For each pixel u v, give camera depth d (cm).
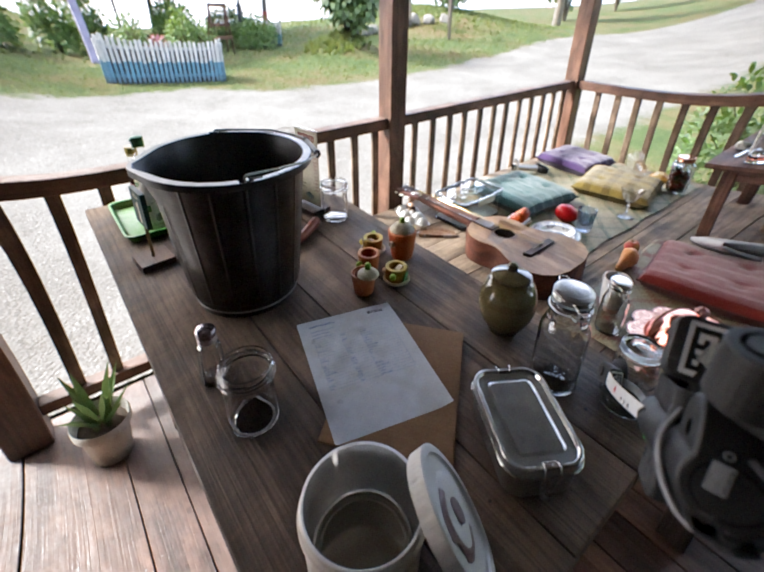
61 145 438.7
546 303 154.3
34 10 885.3
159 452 154.8
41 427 153.4
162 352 80.0
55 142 445.1
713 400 27.8
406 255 107.0
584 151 276.1
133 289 96.4
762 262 165.1
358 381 74.0
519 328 81.1
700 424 28.8
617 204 226.9
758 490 27.7
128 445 152.4
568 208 203.2
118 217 124.5
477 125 249.8
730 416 27.2
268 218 79.0
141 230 118.8
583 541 53.6
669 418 33.5
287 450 63.4
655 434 35.5
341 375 75.1
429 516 42.9
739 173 181.3
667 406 35.1
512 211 214.1
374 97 673.8
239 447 63.7
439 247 187.3
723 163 178.5
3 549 132.6
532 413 61.5
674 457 30.4
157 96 647.5
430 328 86.0
